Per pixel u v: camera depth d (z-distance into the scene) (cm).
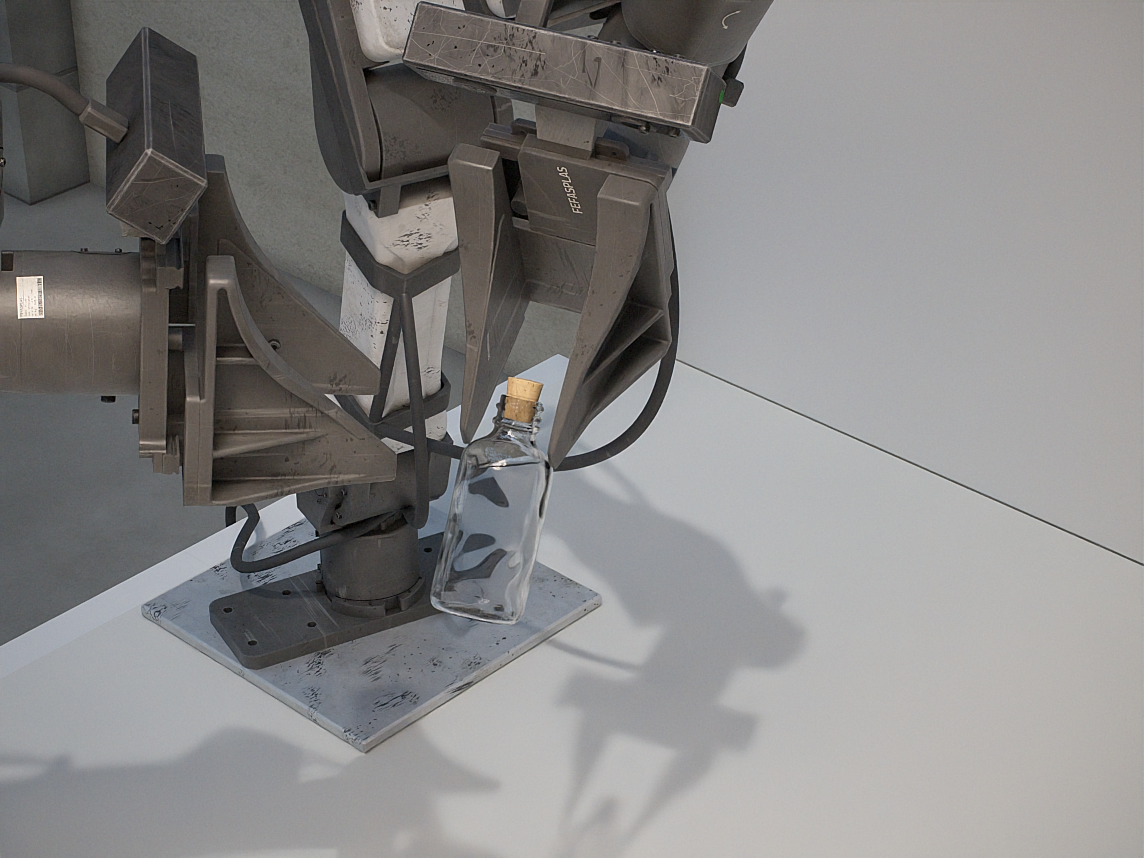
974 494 172.1
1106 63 151.6
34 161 397.7
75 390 97.6
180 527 319.4
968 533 167.9
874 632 158.2
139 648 156.9
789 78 169.9
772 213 175.8
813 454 176.7
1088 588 162.3
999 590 162.2
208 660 155.8
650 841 140.9
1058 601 161.1
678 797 144.2
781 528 168.5
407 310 137.5
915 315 170.2
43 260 96.8
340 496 150.2
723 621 159.2
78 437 338.6
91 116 91.8
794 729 149.7
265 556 164.2
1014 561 165.0
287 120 365.5
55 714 151.1
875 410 176.2
